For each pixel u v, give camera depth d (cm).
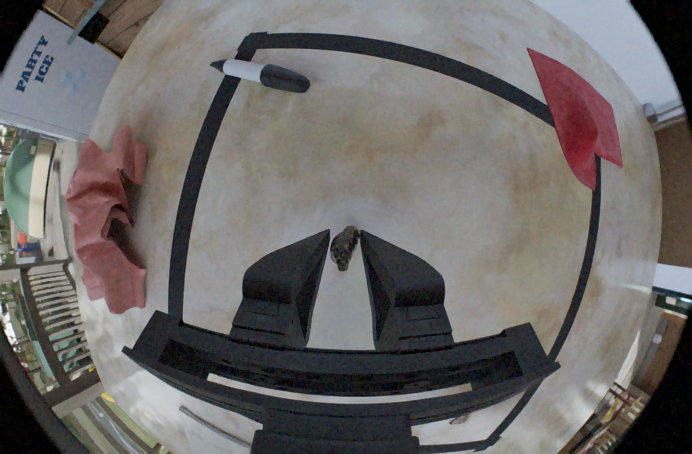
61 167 152.3
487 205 15.9
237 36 19.3
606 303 12.5
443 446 15.2
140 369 21.2
